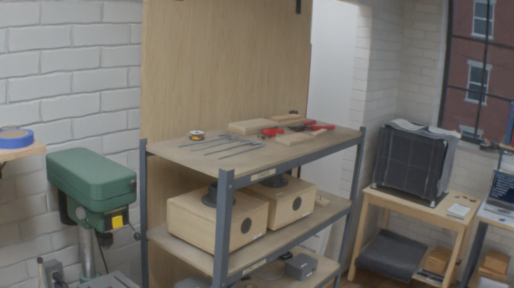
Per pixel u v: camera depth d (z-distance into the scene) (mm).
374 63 2930
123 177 1137
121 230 1617
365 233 3589
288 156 1402
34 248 1351
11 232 1274
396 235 3539
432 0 3009
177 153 1375
